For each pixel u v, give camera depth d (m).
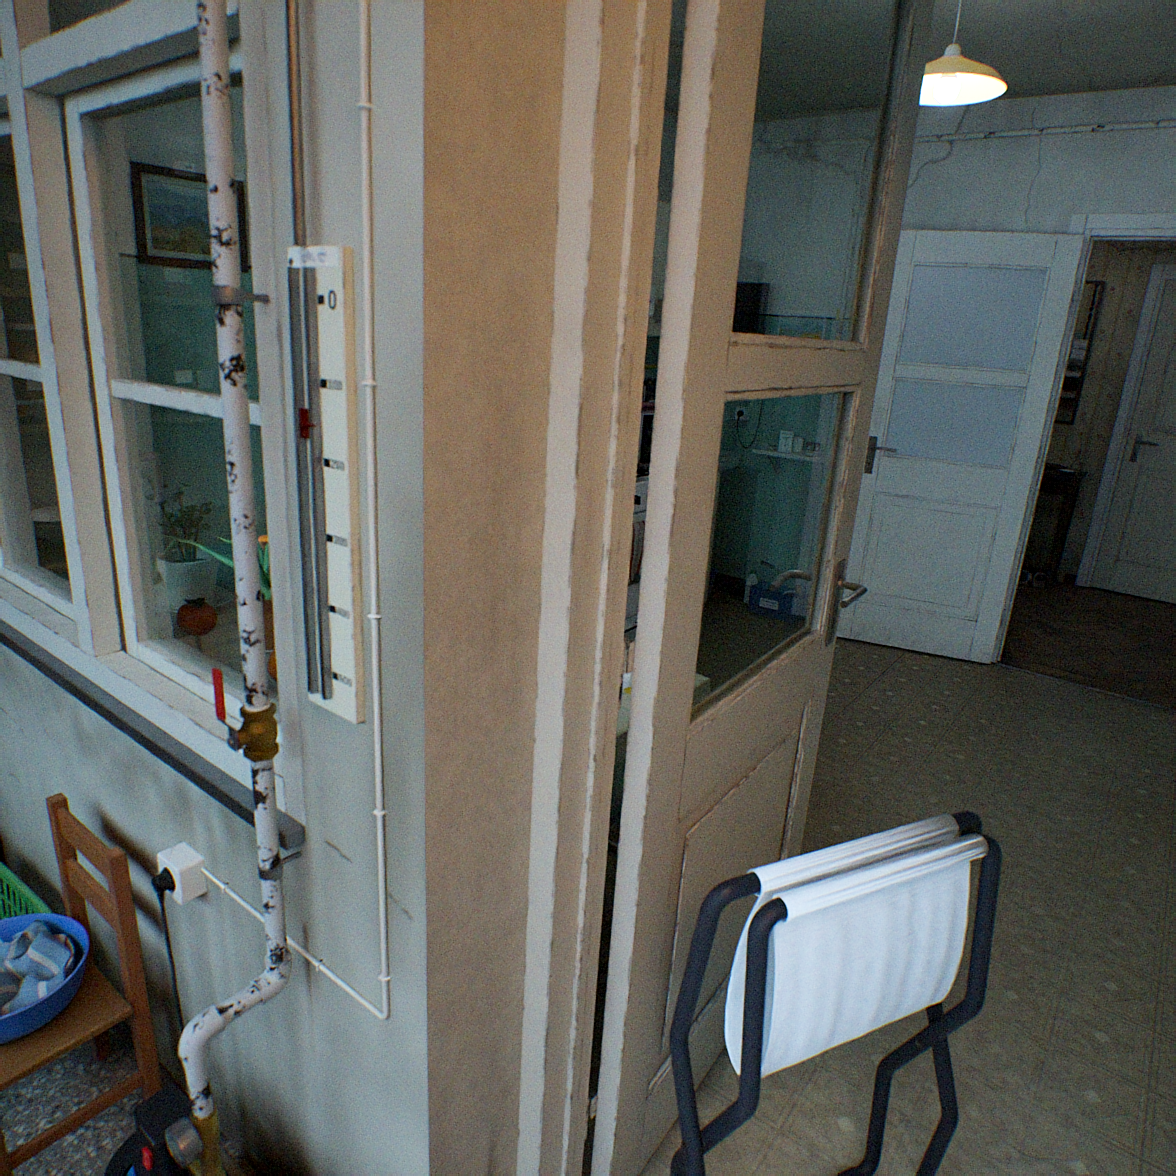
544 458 0.899
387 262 0.730
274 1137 1.341
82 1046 1.649
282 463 0.900
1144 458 5.155
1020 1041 1.805
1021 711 3.511
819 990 1.082
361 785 0.939
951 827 1.204
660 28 0.817
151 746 1.223
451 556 0.816
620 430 0.907
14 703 1.710
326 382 0.799
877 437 3.921
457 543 0.819
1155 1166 1.525
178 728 1.219
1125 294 5.031
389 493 0.796
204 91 0.751
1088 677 3.931
